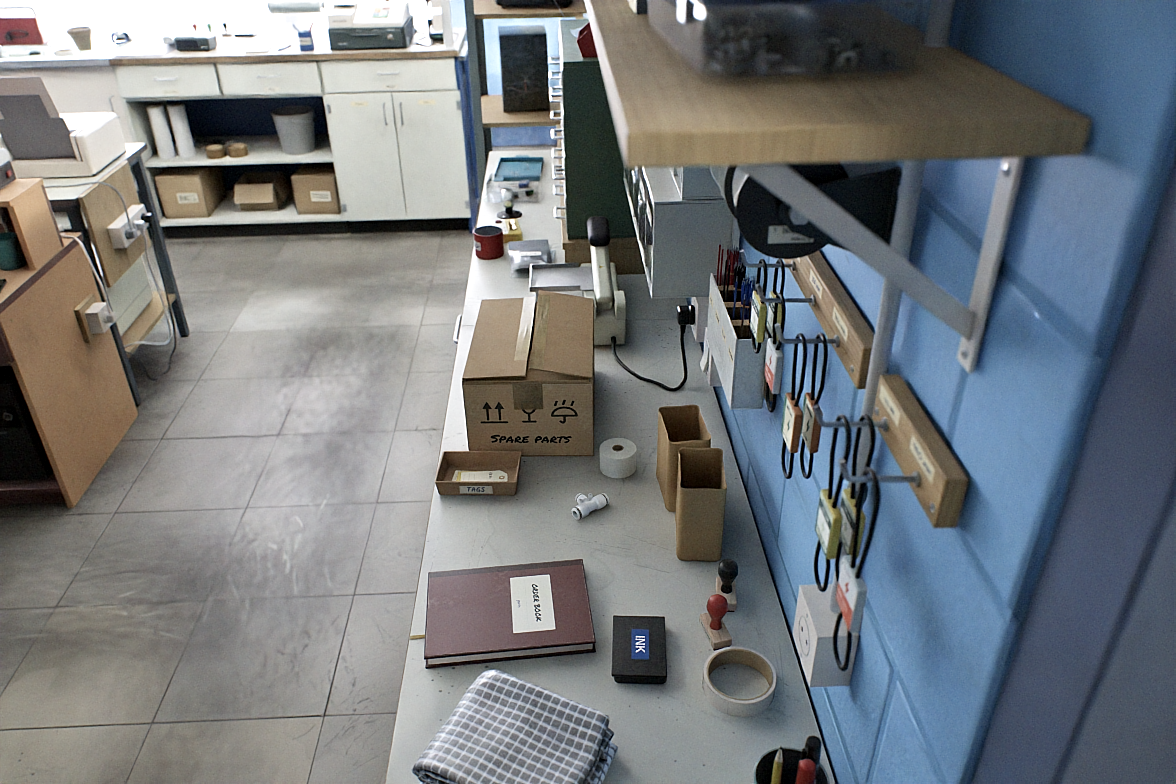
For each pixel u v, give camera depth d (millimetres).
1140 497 474
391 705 2184
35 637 2390
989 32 601
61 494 2859
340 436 3167
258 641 2365
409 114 4407
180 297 4149
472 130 4629
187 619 2436
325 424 3233
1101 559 510
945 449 673
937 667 723
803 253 800
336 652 2329
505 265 2215
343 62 4270
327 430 3200
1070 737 549
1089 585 523
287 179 5040
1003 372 597
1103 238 484
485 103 3270
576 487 1460
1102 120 481
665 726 1068
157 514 2818
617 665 1126
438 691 1117
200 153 4644
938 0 631
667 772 1016
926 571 737
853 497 800
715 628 1170
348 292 4166
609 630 1198
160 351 3713
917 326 740
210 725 2143
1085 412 519
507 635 1165
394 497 2870
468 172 4614
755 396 1232
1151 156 444
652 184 1467
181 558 2643
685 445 1341
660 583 1271
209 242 4708
